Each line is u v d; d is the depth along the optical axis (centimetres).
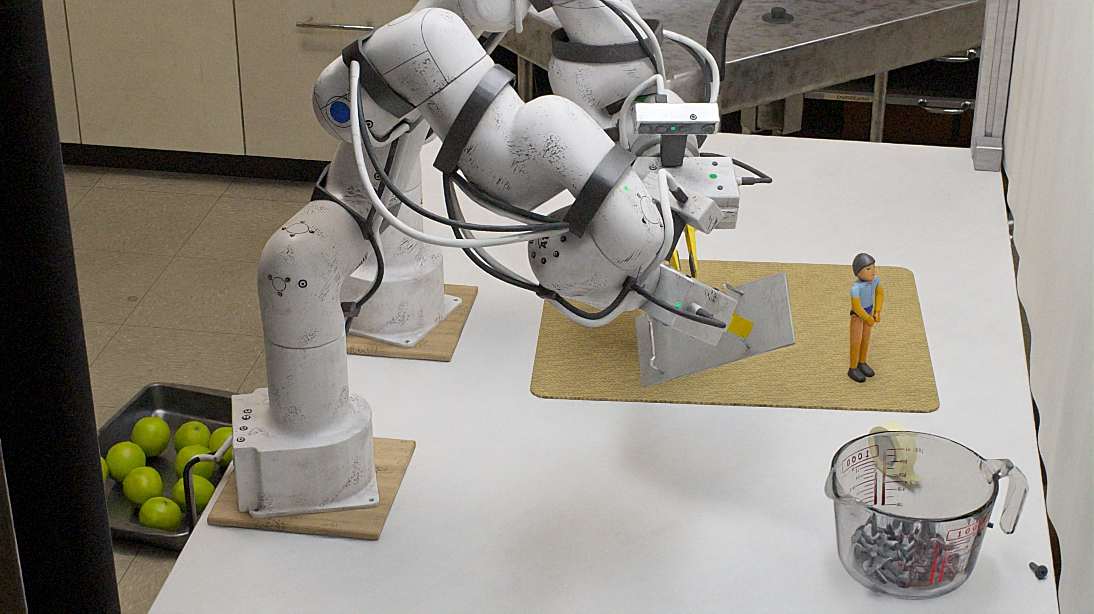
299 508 190.3
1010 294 234.4
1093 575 164.3
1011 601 179.5
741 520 191.3
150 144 429.4
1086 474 168.5
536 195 168.1
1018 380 215.9
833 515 192.1
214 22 412.8
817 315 228.7
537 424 207.4
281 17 409.6
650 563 184.8
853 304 209.9
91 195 430.5
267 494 189.0
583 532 189.4
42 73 40.4
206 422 344.4
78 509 45.2
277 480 188.5
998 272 239.6
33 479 47.5
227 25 412.6
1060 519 187.9
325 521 189.3
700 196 175.6
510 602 179.3
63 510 45.2
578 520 191.3
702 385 214.0
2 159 41.2
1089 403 170.3
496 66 167.8
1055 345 196.5
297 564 184.5
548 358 219.3
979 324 227.6
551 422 207.7
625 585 181.7
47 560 48.5
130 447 324.3
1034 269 225.2
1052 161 216.0
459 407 210.5
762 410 210.1
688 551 186.6
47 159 41.2
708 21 327.5
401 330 221.8
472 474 198.6
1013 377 216.5
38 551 49.1
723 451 202.7
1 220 43.6
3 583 41.2
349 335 222.9
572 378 215.4
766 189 261.4
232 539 188.2
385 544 187.5
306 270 181.0
